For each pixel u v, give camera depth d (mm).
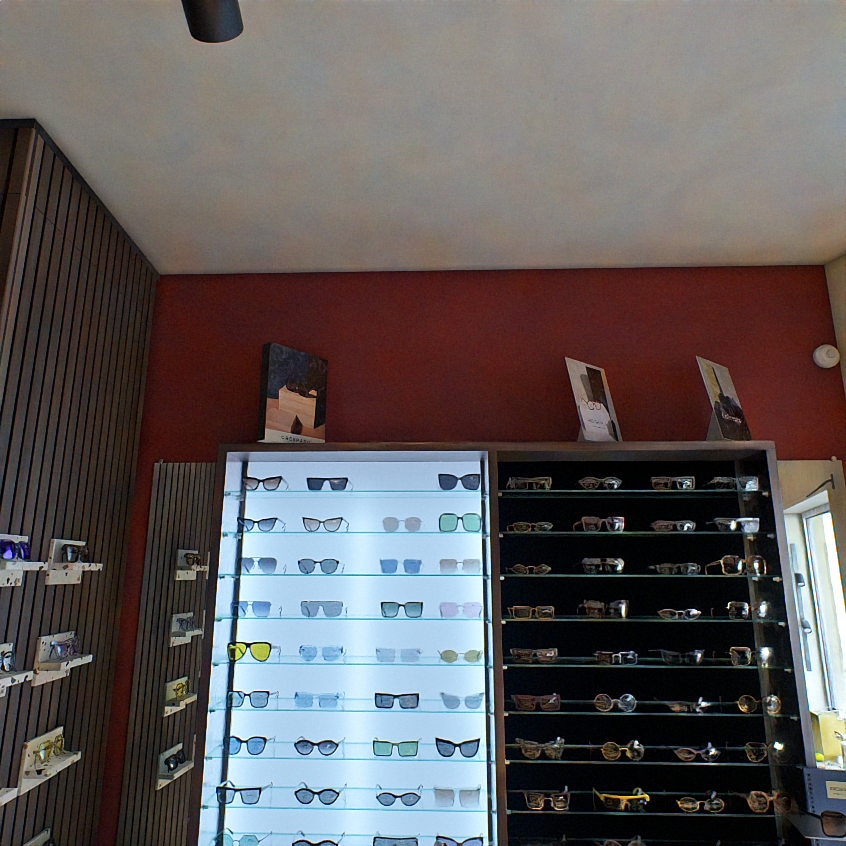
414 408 2332
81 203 1879
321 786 2015
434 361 2372
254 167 1833
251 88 1533
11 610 1557
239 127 1668
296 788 1887
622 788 1981
